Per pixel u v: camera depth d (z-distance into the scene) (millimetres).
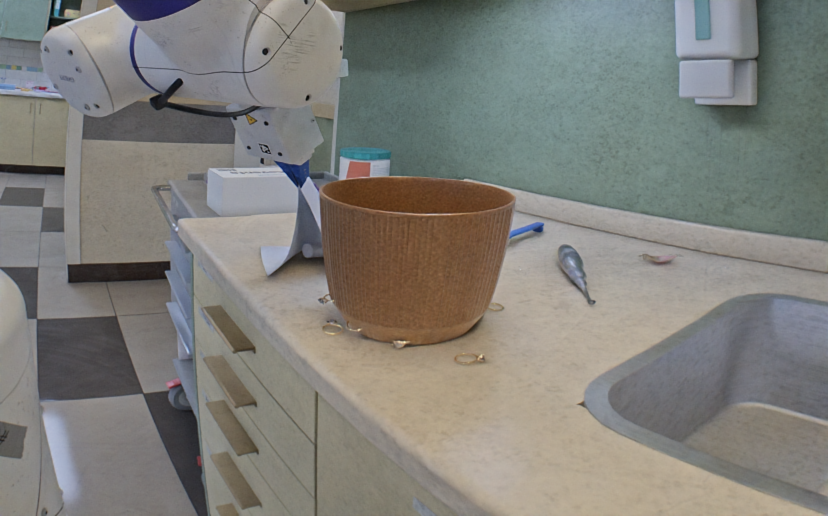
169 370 1347
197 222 784
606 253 704
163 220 2210
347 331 442
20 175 3777
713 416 416
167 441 969
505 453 250
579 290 558
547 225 882
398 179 596
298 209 625
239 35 331
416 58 1374
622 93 870
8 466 117
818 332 417
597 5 946
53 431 899
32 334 1389
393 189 592
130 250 2097
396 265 411
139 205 2163
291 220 857
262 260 633
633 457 233
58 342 1379
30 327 1435
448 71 1261
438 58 1300
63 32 386
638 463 226
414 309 407
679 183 748
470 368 374
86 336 1467
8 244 2209
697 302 492
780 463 310
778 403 410
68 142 2035
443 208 583
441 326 412
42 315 1549
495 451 253
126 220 2116
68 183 2003
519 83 1071
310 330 438
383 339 420
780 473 295
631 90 857
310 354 389
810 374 400
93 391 1135
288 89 350
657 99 813
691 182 732
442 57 1288
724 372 438
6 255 2059
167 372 1332
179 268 1006
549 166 967
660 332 425
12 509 108
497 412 302
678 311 472
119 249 2071
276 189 1068
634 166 821
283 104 354
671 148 774
